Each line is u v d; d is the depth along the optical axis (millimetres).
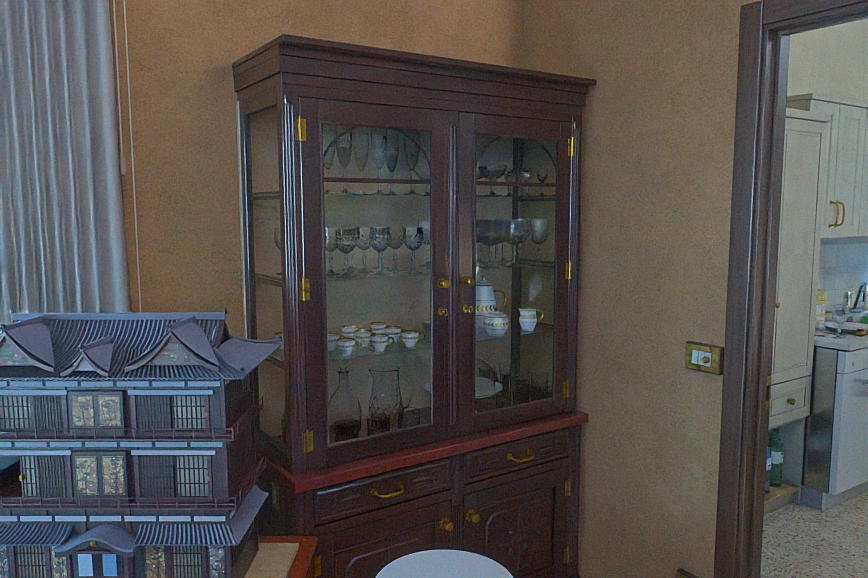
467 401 2365
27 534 1536
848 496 3723
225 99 2203
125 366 1476
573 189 2548
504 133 2338
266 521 2230
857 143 3827
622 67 2438
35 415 1527
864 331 3647
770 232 2074
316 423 2052
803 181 3360
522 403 2509
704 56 2165
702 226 2211
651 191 2369
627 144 2442
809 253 3455
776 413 3430
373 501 2161
